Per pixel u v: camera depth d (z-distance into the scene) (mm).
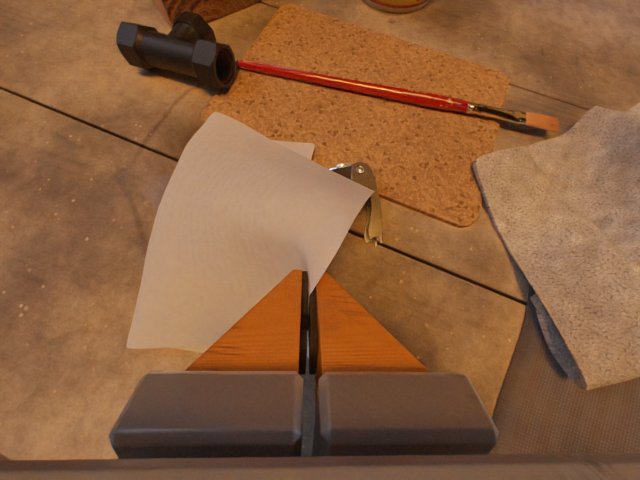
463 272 172
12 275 161
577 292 143
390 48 232
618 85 233
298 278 90
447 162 194
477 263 174
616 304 133
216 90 216
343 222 95
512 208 178
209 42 183
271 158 149
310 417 142
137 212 178
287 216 103
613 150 177
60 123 200
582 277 144
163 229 137
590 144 190
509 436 141
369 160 192
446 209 181
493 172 182
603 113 187
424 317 161
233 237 118
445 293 167
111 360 148
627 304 131
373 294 165
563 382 151
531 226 172
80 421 138
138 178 187
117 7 245
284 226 103
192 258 129
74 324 153
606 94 229
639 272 135
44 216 175
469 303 165
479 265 173
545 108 221
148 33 194
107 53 225
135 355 149
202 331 135
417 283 168
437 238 179
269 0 256
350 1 259
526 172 181
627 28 260
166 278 133
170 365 148
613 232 156
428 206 181
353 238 177
